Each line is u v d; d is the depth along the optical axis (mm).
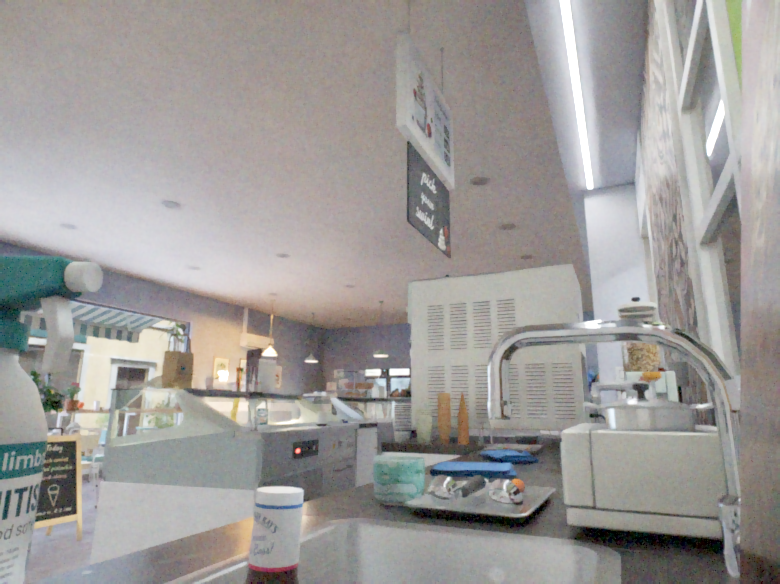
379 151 4225
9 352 332
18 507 310
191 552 527
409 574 625
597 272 3499
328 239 6450
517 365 2225
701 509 553
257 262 7497
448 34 2897
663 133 1855
